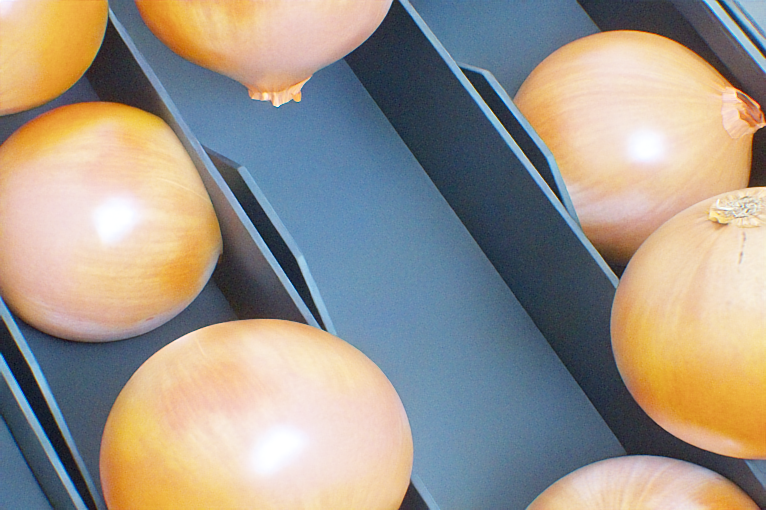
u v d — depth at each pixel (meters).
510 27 0.721
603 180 0.612
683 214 0.529
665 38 0.639
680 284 0.508
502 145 0.611
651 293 0.515
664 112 0.612
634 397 0.532
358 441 0.506
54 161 0.596
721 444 0.517
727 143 0.621
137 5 0.615
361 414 0.509
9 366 0.627
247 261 0.608
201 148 0.605
